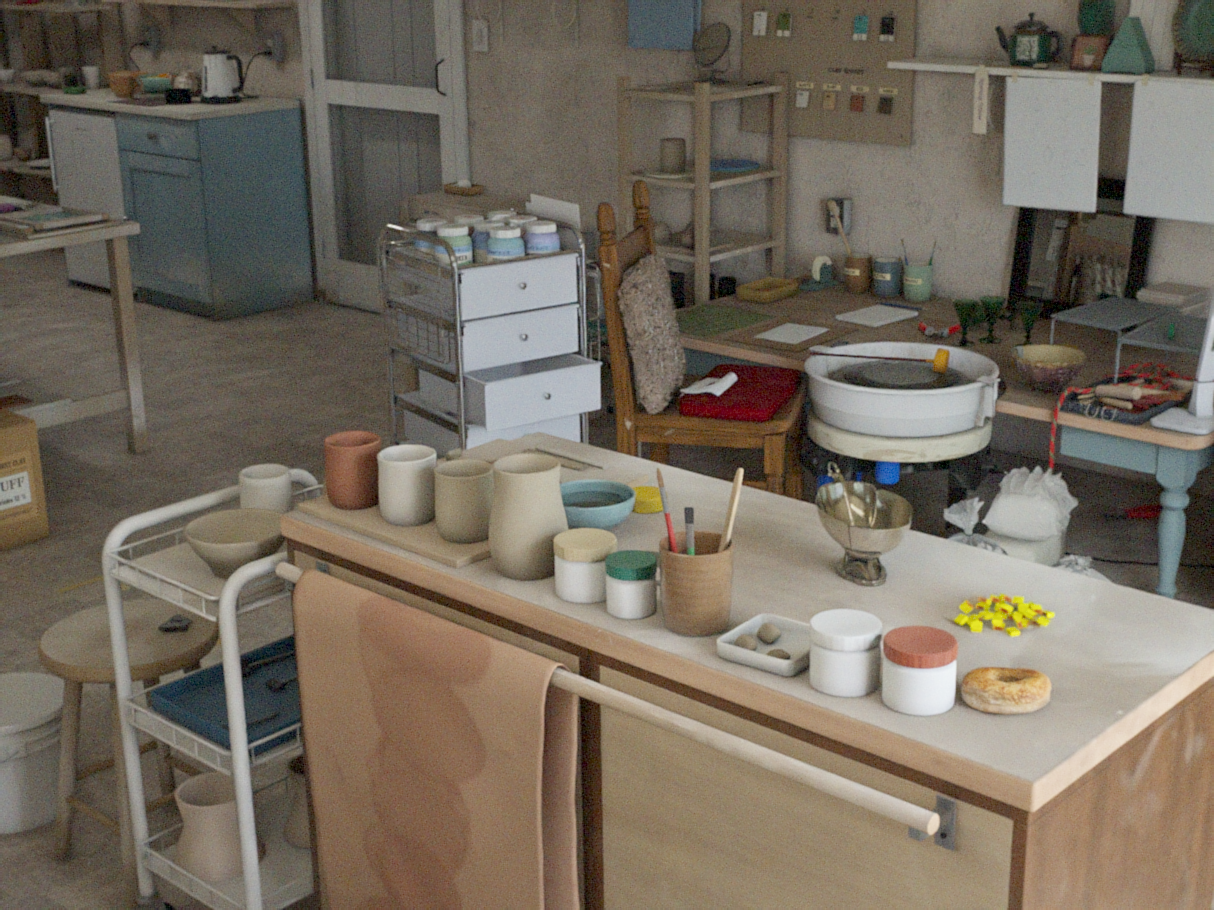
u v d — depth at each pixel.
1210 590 4.422
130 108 7.438
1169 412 4.232
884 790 1.895
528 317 4.239
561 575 2.221
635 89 5.666
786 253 5.960
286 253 7.657
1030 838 1.784
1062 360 4.533
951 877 1.860
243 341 7.107
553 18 6.269
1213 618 2.144
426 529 2.458
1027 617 2.156
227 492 2.915
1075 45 4.887
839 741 1.923
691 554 2.073
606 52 6.297
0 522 4.807
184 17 8.011
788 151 5.850
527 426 4.318
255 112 7.388
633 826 2.194
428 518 2.474
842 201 5.690
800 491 4.757
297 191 7.634
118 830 3.093
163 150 7.370
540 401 4.202
